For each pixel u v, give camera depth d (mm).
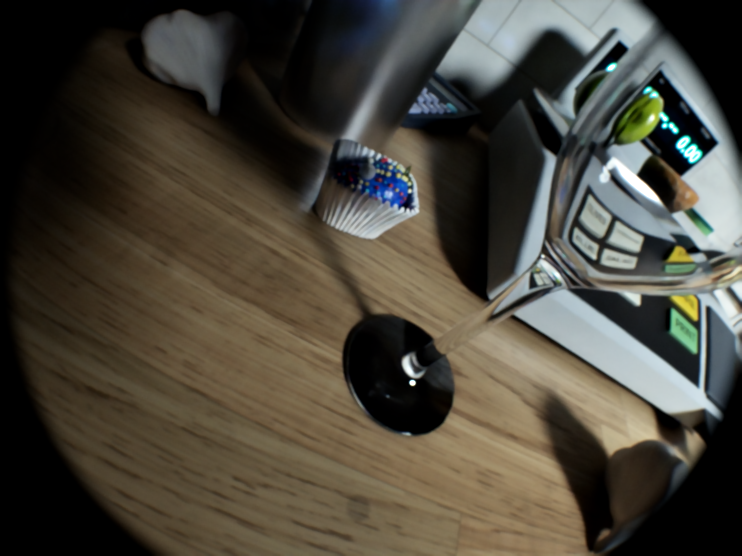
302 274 158
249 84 247
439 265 219
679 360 221
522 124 330
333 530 98
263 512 93
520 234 206
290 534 92
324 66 209
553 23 403
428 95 390
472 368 174
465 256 242
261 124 220
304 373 128
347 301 161
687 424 237
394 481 118
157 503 80
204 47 172
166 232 136
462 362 174
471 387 166
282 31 284
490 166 349
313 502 101
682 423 238
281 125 232
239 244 151
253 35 261
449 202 285
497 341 199
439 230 247
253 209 169
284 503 97
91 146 141
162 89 193
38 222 108
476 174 362
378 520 106
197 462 93
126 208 133
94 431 83
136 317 109
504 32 428
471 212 294
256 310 135
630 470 145
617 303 212
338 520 101
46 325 92
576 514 145
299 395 122
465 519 120
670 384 212
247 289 139
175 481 87
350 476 112
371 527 104
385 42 193
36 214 109
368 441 123
